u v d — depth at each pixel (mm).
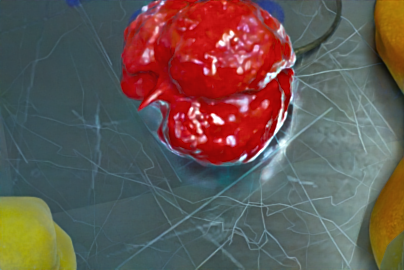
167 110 311
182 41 300
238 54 297
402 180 301
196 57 296
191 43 298
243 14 300
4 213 161
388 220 301
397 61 310
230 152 308
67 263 168
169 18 306
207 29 298
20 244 159
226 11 300
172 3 312
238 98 307
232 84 298
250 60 298
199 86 298
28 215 161
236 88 299
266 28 301
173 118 306
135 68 308
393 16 317
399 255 166
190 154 310
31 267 159
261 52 300
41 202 170
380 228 303
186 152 309
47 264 161
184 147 307
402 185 300
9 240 159
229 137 306
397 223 298
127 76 314
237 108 307
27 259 159
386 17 318
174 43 301
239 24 298
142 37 308
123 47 316
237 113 307
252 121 309
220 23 298
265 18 308
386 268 168
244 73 297
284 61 310
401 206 298
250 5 304
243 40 297
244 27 298
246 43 297
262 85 304
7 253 159
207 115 305
